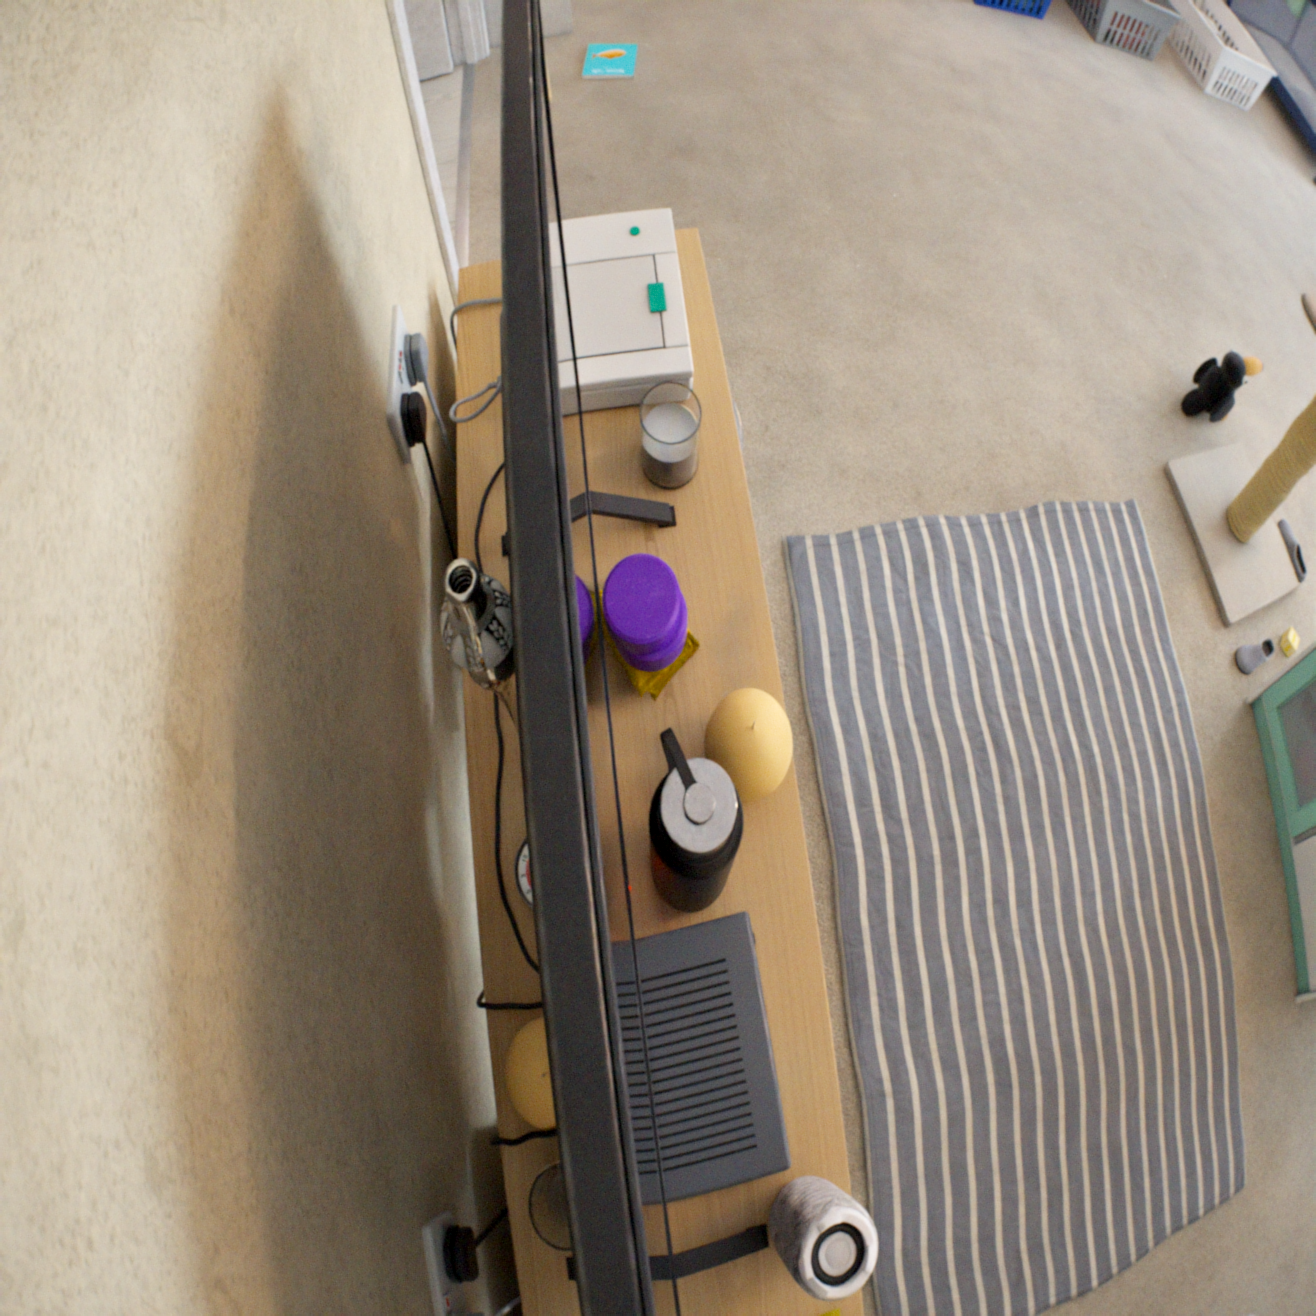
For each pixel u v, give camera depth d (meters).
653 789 0.949
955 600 1.520
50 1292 0.166
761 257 1.775
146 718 0.330
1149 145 2.043
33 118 0.202
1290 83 2.095
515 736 0.966
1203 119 2.161
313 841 0.544
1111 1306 1.114
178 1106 0.301
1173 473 1.600
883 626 1.503
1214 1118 1.202
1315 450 1.211
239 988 0.392
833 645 1.488
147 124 0.309
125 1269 0.220
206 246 0.403
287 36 0.511
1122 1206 1.170
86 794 0.270
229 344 0.446
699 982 0.846
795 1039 0.867
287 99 0.527
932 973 1.320
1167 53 2.300
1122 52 2.238
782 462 1.610
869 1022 1.294
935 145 1.933
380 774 0.733
